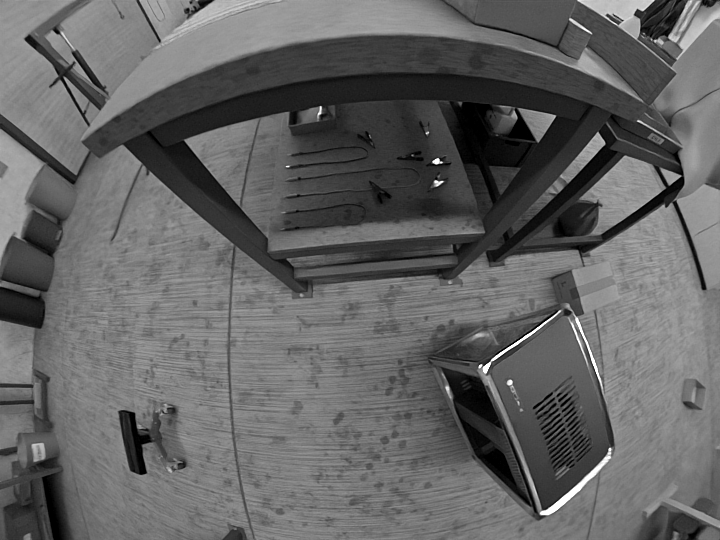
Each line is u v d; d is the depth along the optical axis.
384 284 0.998
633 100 0.136
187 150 0.288
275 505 0.705
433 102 0.750
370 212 0.607
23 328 0.848
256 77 0.162
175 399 0.860
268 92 0.204
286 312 0.979
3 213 0.660
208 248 1.096
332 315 0.967
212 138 1.375
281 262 0.708
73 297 1.057
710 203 0.647
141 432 0.717
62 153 1.236
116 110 0.146
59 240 1.250
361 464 0.770
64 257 1.187
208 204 0.363
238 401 0.863
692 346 0.694
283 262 0.726
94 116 1.564
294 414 0.845
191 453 0.775
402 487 0.727
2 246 0.673
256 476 0.752
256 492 0.725
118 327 0.978
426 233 0.582
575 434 0.351
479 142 1.098
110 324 0.985
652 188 1.135
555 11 0.107
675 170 0.246
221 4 0.272
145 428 0.795
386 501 0.708
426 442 0.787
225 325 0.970
